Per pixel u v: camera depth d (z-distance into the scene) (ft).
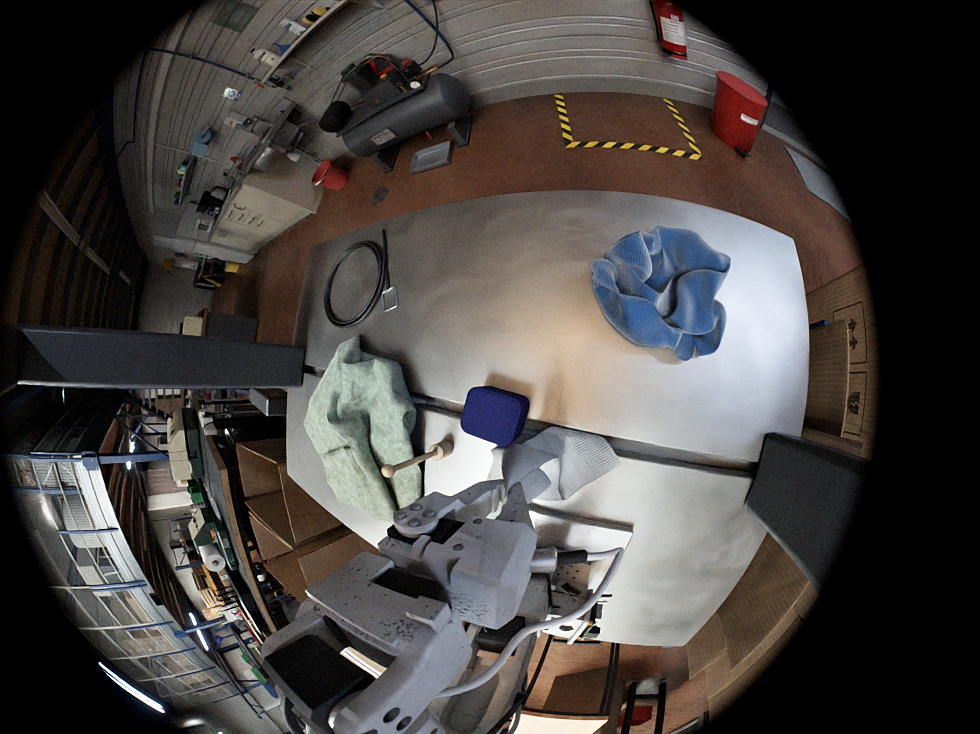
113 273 5.606
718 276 0.367
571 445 0.748
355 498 1.298
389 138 3.745
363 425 1.135
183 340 0.902
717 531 0.397
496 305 0.915
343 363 1.066
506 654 0.170
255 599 2.969
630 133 2.079
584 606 0.199
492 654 3.141
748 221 0.310
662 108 1.481
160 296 14.061
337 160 5.938
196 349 0.977
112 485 5.703
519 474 0.538
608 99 2.075
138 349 0.669
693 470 0.508
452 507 0.395
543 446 0.803
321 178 5.344
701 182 1.585
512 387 0.879
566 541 0.697
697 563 0.412
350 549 2.514
